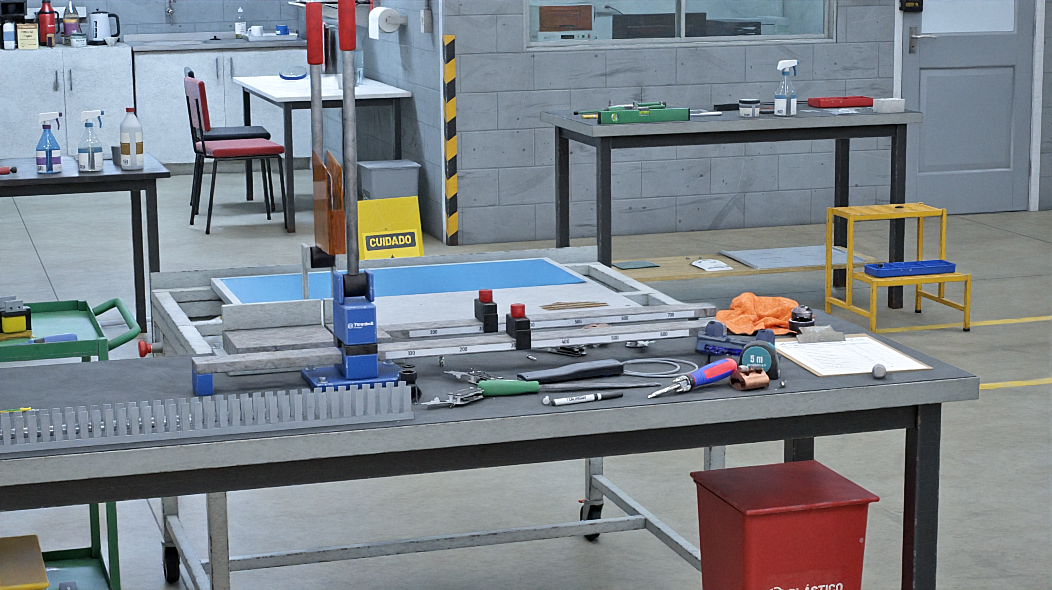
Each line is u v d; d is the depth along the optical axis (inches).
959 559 213.23
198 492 134.13
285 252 413.10
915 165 448.75
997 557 213.71
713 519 159.08
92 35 533.52
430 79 424.92
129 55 526.02
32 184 301.34
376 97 437.34
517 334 149.89
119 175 304.88
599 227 329.75
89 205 484.11
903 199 344.92
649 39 425.86
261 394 144.26
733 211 436.89
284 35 542.23
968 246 411.81
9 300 182.37
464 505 234.94
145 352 195.38
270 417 133.89
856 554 156.21
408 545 195.82
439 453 138.70
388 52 459.59
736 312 166.72
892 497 236.17
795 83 436.00
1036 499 234.58
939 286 336.01
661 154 429.65
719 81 430.69
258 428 133.77
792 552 154.46
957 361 306.96
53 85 521.58
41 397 143.96
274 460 132.85
